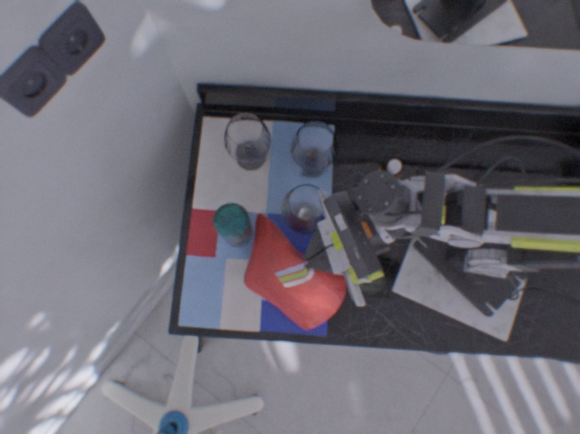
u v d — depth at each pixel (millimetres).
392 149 957
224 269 891
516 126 954
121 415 1639
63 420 1615
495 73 802
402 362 1691
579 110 889
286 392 1663
